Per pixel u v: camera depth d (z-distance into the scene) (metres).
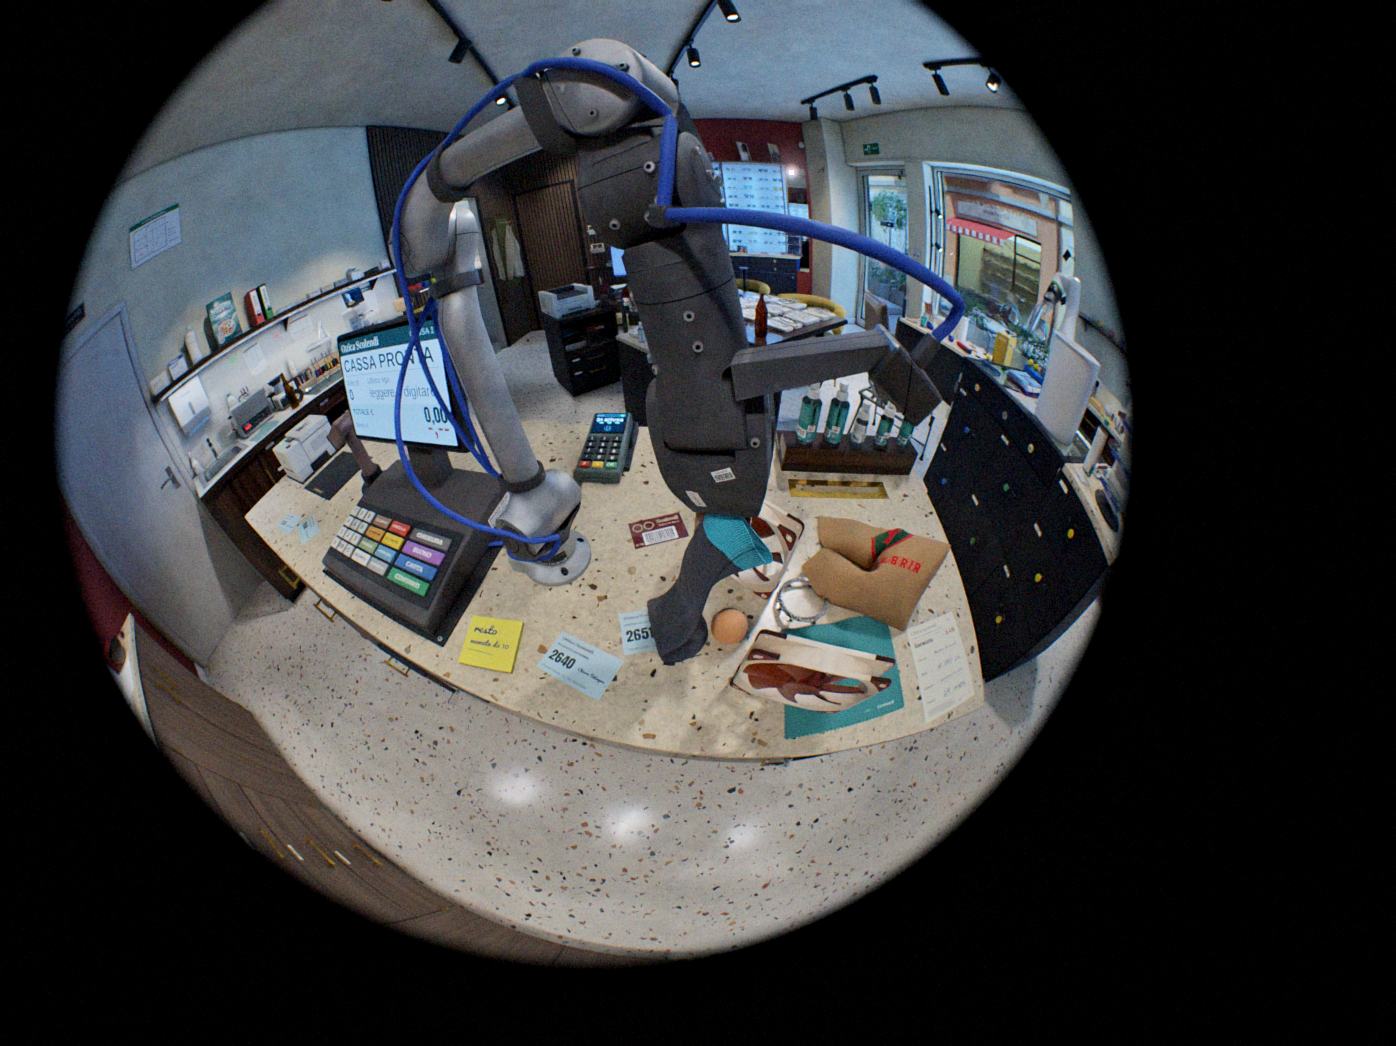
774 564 0.419
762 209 3.713
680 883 0.285
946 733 0.338
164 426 0.799
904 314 2.580
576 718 0.289
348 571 0.451
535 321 4.909
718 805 0.543
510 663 0.349
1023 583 0.374
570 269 4.305
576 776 0.721
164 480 0.785
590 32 1.182
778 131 2.941
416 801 0.566
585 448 0.646
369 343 0.471
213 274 0.991
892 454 0.469
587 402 2.856
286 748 0.561
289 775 0.386
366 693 0.955
